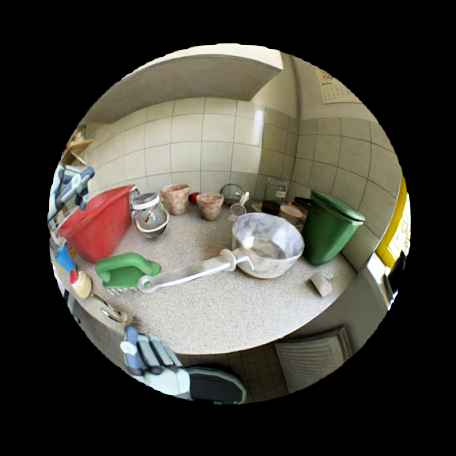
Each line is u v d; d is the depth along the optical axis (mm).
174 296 160
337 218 151
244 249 181
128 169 369
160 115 262
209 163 465
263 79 110
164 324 108
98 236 139
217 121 348
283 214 337
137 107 164
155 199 231
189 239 299
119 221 238
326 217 182
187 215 411
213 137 394
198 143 399
